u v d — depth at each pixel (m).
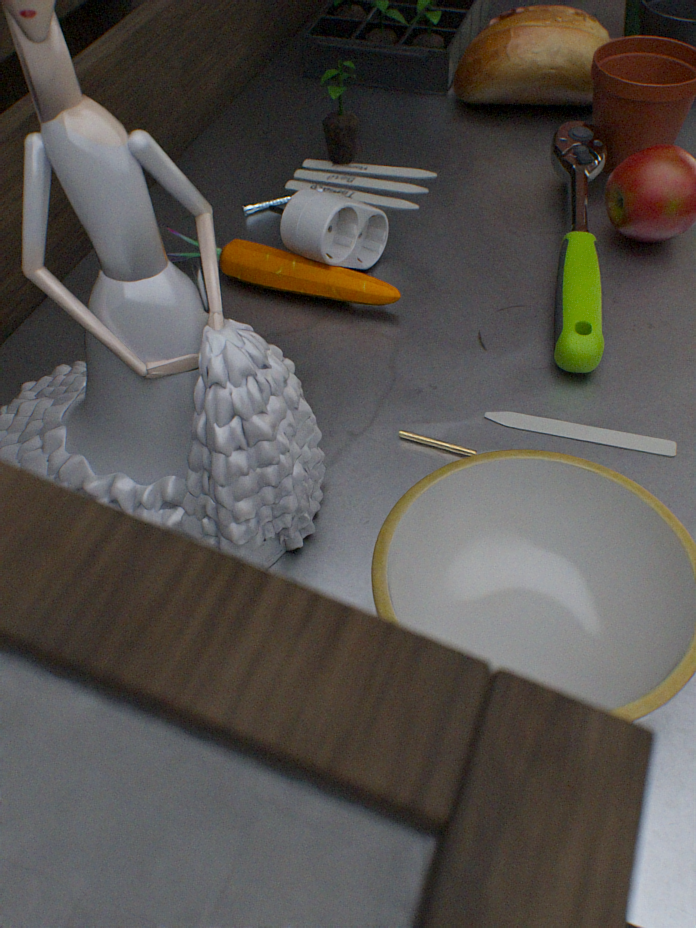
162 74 0.714
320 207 0.586
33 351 0.600
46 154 0.358
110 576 0.173
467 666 0.174
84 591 0.171
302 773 0.162
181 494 0.443
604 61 0.713
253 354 0.399
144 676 0.162
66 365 0.568
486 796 0.159
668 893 0.362
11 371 0.587
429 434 0.539
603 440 0.529
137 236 0.374
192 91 0.765
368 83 0.848
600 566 0.440
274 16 0.879
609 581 0.436
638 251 0.659
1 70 0.692
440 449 0.530
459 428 0.541
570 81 0.759
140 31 0.671
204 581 0.176
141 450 0.439
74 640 0.164
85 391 0.446
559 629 0.431
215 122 0.810
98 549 0.177
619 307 0.615
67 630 0.165
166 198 0.725
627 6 0.882
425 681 0.171
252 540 0.443
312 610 0.176
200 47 0.760
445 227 0.687
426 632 0.422
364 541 0.486
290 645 0.171
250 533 0.438
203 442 0.410
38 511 0.180
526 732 0.167
